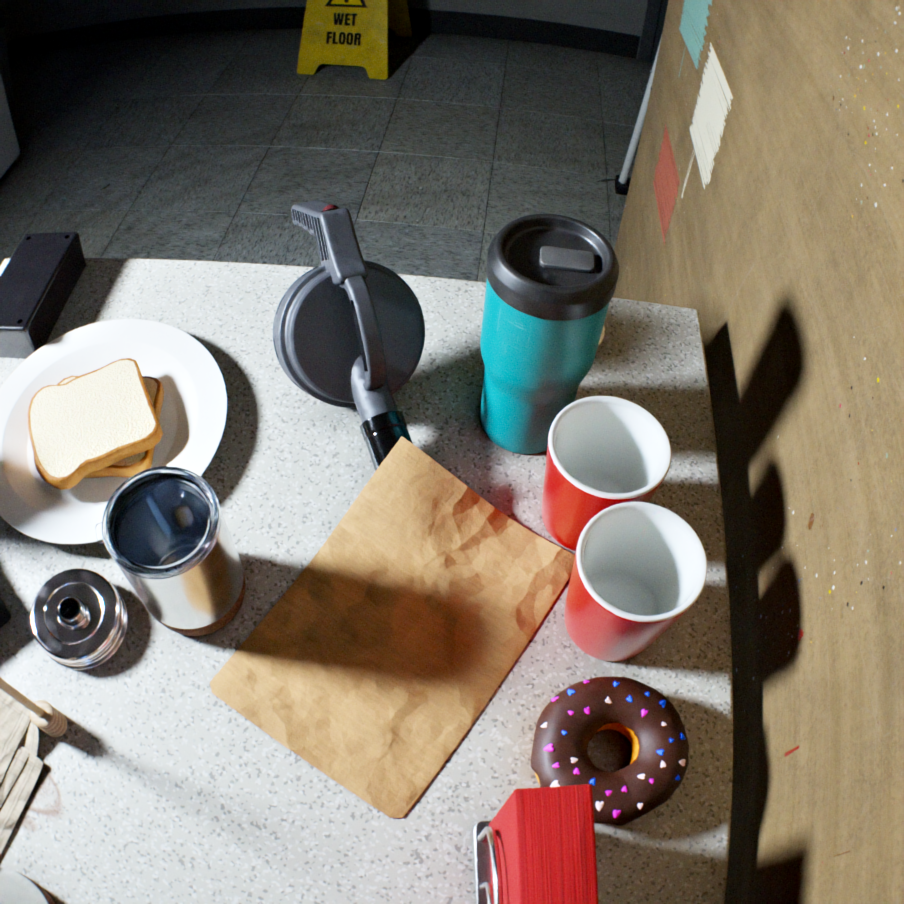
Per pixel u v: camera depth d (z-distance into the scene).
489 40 2.502
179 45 2.482
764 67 0.612
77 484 0.571
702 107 0.849
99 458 0.553
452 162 2.035
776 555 0.540
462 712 0.490
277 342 0.582
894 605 0.354
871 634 0.374
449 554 0.552
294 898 0.413
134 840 0.424
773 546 0.549
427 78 2.309
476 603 0.535
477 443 0.611
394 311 0.579
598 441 0.557
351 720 0.484
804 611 0.474
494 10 2.418
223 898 0.408
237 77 2.307
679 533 0.479
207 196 1.926
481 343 0.546
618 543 0.510
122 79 2.340
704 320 0.810
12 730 0.451
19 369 0.614
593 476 0.585
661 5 2.290
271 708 0.485
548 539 0.567
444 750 0.475
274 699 0.489
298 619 0.522
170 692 0.487
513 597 0.539
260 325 0.672
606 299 0.479
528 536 0.564
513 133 2.136
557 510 0.530
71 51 2.535
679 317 0.701
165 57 2.425
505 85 2.304
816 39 0.478
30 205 1.923
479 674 0.506
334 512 0.572
